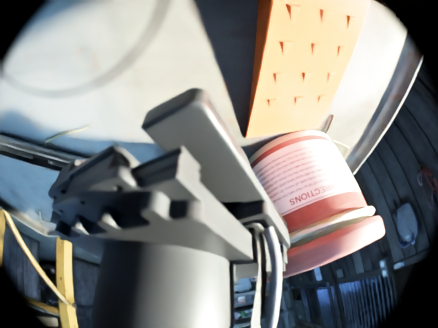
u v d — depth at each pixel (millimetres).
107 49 91
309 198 138
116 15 76
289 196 147
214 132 61
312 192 139
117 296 51
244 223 90
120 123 136
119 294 51
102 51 91
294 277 3936
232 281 72
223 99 136
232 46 104
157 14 82
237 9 86
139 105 127
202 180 77
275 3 70
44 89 96
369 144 202
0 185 158
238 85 128
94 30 79
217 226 57
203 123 59
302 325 3329
